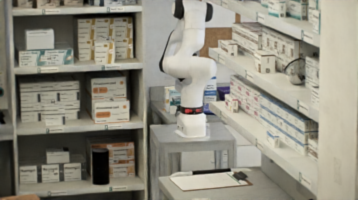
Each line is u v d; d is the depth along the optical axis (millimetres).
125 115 6079
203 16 5471
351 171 2493
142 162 6162
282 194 4509
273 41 4172
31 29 5966
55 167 6185
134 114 6290
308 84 3775
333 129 2595
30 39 5901
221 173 4826
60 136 6388
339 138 2558
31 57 5918
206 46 6487
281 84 3865
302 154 3818
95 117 6036
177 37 5708
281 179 4603
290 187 4488
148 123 6507
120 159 6264
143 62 5996
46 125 6017
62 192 6031
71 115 6156
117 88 6128
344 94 2512
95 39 6103
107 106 6042
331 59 2584
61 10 5838
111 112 6054
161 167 5323
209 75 5399
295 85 3844
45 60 5939
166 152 5312
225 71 6555
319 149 2699
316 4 3609
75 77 6234
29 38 5899
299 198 4380
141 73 6050
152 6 6377
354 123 2460
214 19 6465
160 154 5309
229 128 5996
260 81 3984
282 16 3806
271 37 4195
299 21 3721
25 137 6341
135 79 6248
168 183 4687
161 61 5834
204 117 5471
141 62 6033
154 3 6376
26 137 6342
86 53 6105
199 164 5996
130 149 6267
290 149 3910
